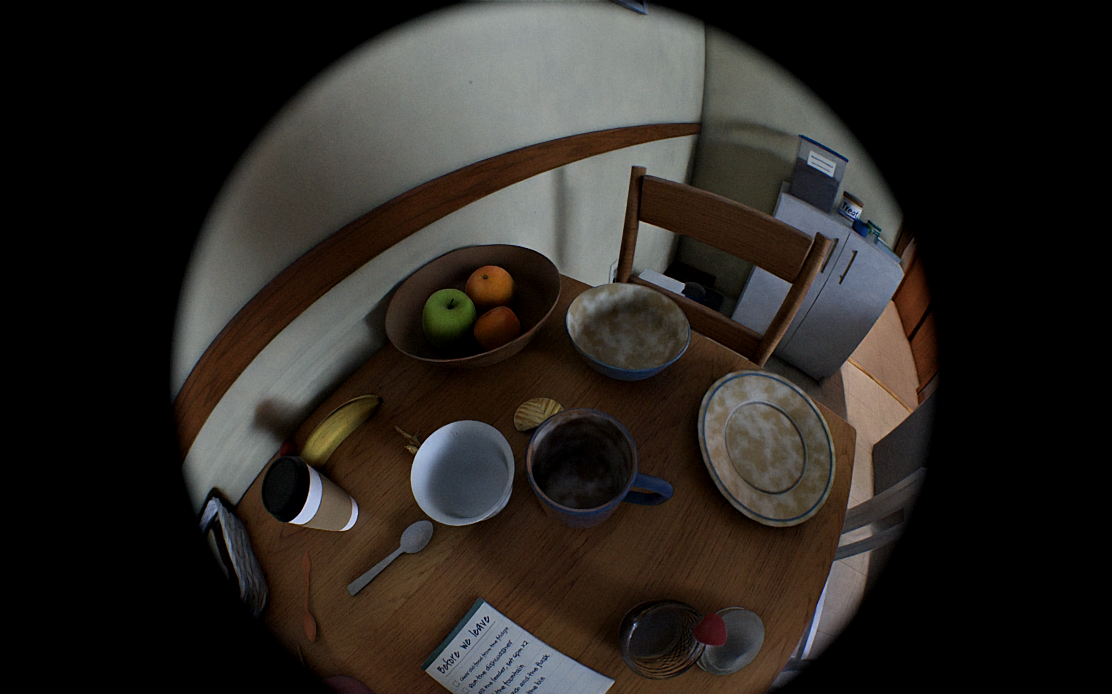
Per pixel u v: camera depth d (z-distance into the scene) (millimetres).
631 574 224
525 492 278
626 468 221
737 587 201
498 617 203
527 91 351
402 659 171
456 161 351
